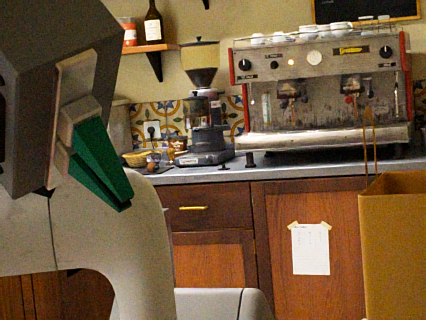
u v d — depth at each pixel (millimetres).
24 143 460
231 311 1794
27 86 418
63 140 457
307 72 3531
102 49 435
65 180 514
